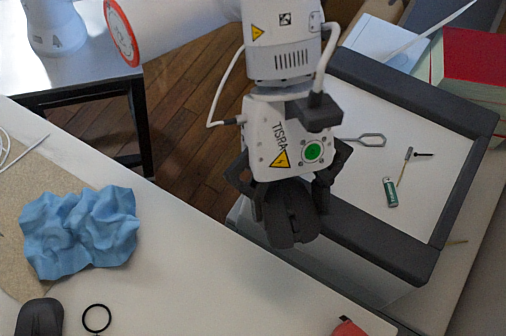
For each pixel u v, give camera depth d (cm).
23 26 115.0
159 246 74.6
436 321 80.2
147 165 146.8
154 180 164.1
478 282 84.7
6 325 69.5
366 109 80.3
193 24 50.2
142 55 49.6
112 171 81.0
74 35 108.2
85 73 107.9
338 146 53.6
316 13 44.2
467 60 82.8
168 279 72.1
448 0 134.3
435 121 78.5
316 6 43.9
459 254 85.4
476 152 73.7
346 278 77.6
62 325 69.1
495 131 91.0
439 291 82.5
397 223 70.7
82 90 109.1
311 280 71.6
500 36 85.2
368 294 77.5
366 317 69.0
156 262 73.4
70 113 177.9
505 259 79.8
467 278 90.2
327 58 39.5
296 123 49.2
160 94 181.1
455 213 69.1
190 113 176.8
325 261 77.1
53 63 109.4
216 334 68.3
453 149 76.4
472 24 130.2
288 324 68.7
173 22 48.8
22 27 114.8
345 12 187.5
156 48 49.9
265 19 43.8
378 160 75.7
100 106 179.1
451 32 85.9
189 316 69.5
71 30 107.0
